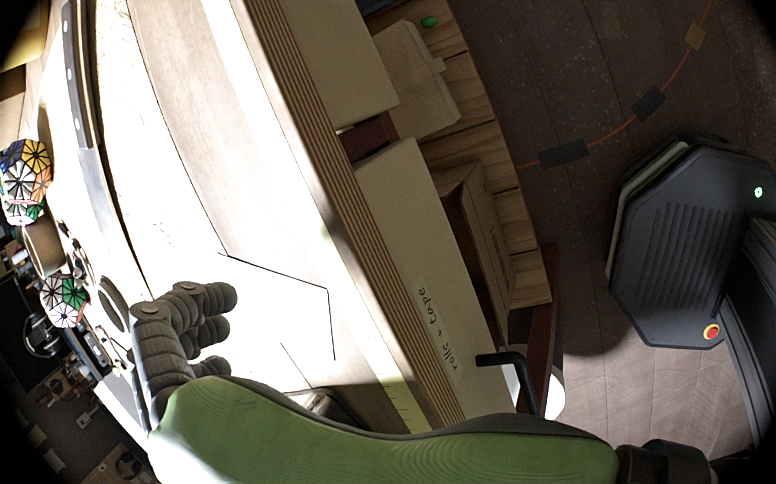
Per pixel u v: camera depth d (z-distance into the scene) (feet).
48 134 0.901
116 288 1.036
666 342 2.384
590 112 2.717
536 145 3.024
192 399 0.211
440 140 2.356
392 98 0.855
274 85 0.476
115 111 0.649
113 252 0.888
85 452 4.941
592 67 2.552
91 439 5.224
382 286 0.582
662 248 2.149
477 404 0.895
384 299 0.579
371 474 0.188
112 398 2.518
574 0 2.362
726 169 1.734
